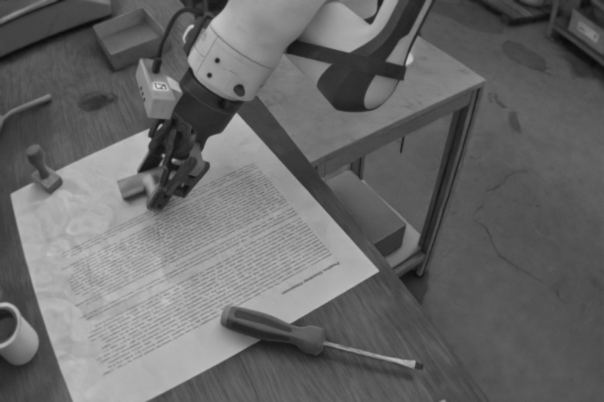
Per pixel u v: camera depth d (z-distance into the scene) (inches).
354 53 19.47
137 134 27.38
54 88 31.15
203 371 18.30
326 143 33.15
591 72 92.81
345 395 17.60
